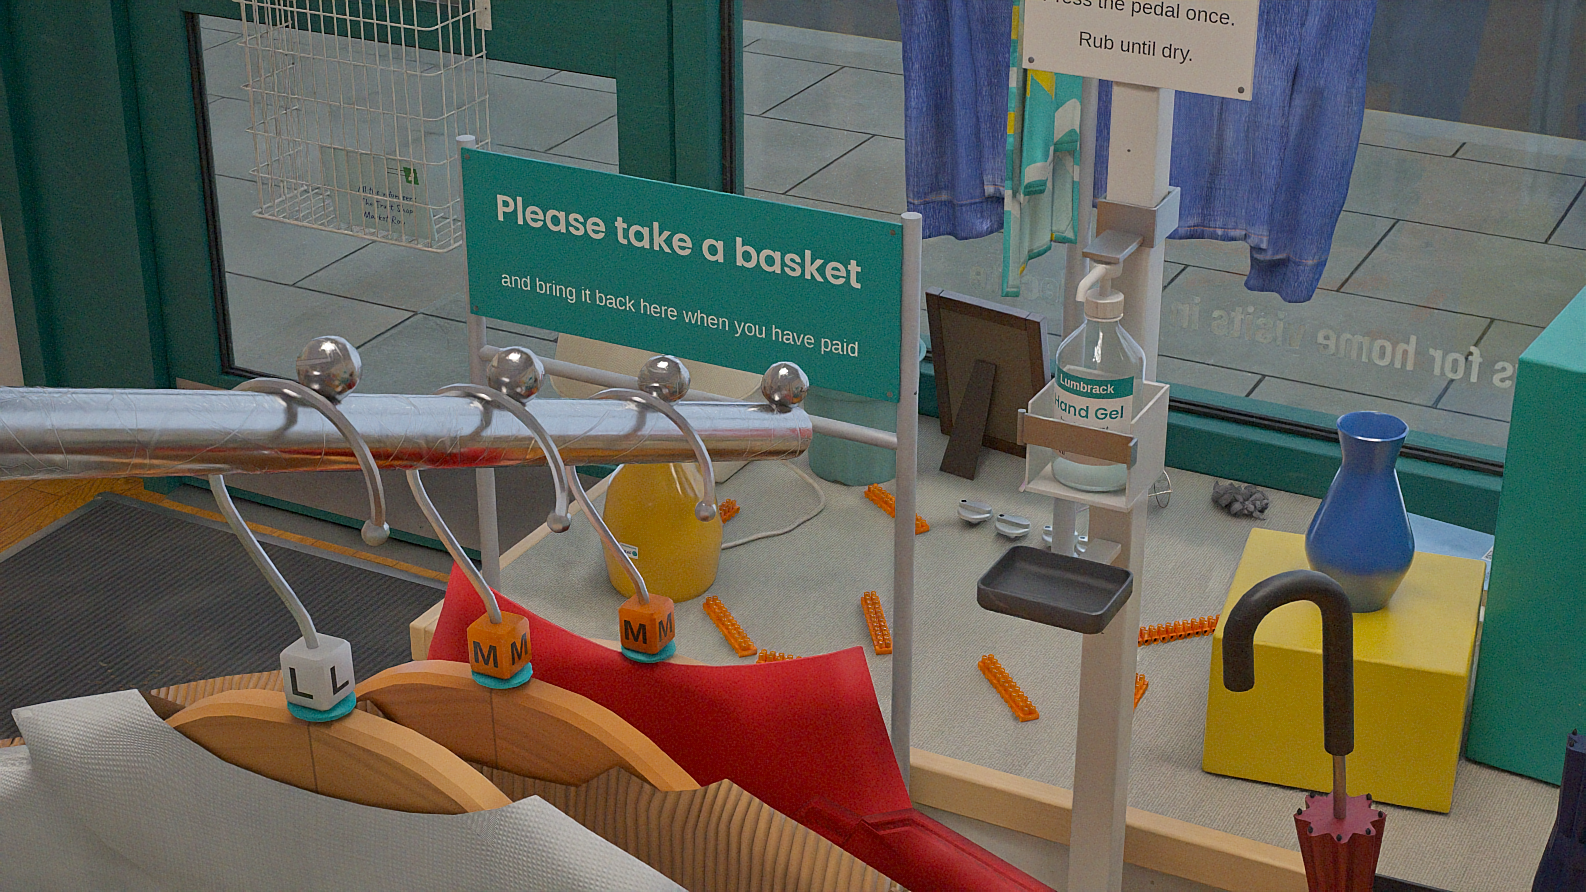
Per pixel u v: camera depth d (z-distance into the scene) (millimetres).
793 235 2192
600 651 760
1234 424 3035
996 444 3101
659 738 758
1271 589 1796
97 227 3821
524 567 2827
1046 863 2434
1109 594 2013
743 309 2247
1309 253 2573
